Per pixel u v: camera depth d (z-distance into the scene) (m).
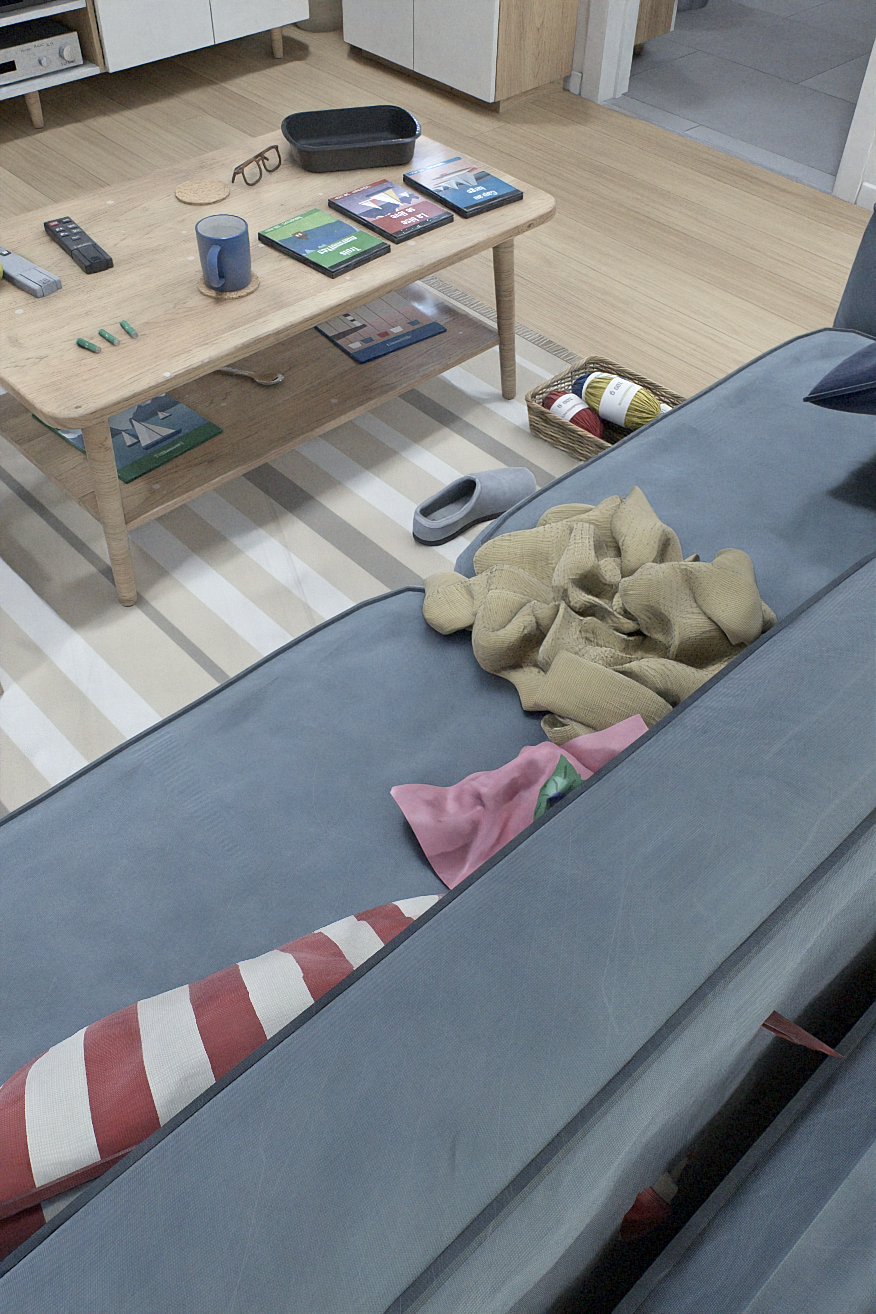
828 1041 0.693
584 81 3.482
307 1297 0.422
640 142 3.291
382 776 1.150
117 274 1.848
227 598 1.931
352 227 1.948
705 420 1.588
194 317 1.761
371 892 1.060
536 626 1.223
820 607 0.711
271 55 3.708
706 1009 0.525
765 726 0.626
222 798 1.129
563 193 3.051
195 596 1.933
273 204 2.033
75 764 1.679
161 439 1.983
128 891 1.051
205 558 2.000
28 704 1.758
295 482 2.155
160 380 1.642
